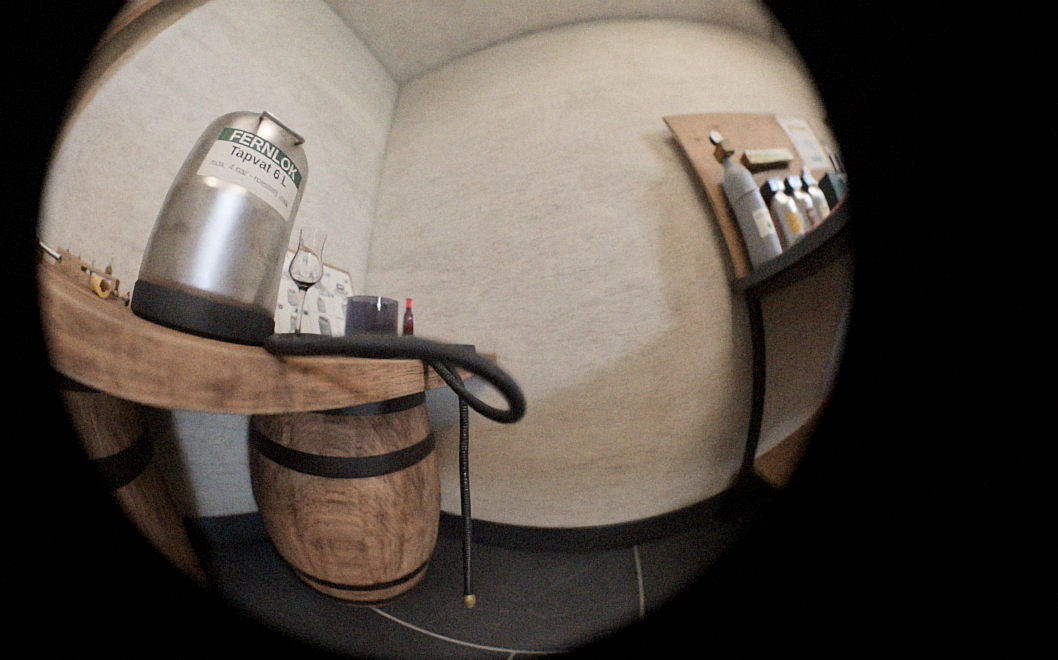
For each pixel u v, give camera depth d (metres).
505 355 0.661
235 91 0.512
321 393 0.182
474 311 0.754
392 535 0.243
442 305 0.816
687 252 0.475
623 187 0.631
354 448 0.309
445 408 0.685
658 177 0.572
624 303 0.543
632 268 0.557
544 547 0.338
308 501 0.227
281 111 0.710
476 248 0.826
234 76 0.493
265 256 0.239
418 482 0.343
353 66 1.132
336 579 0.144
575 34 0.956
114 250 0.191
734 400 0.254
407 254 0.968
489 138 0.968
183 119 0.355
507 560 0.323
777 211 0.212
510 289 0.722
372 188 1.192
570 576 0.186
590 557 0.235
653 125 0.613
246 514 0.267
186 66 0.300
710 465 0.211
